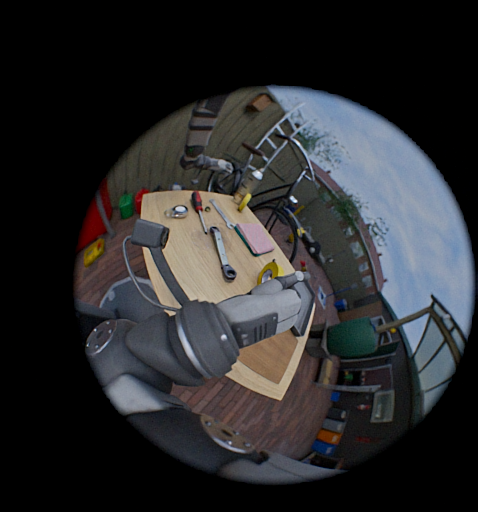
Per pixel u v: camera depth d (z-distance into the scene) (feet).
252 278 0.785
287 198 1.691
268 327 0.244
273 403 1.697
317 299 7.295
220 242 0.601
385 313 7.367
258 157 2.060
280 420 1.310
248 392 1.556
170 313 0.295
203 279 0.493
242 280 0.706
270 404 1.625
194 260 0.478
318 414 2.257
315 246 10.225
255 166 2.599
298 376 2.941
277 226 7.355
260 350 0.558
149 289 0.692
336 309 11.933
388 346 3.577
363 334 2.235
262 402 1.561
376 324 12.472
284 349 0.699
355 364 5.914
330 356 3.204
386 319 6.709
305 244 12.159
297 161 2.832
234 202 0.999
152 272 0.258
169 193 0.319
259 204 2.029
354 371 5.186
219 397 1.060
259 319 0.218
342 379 5.444
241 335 0.193
